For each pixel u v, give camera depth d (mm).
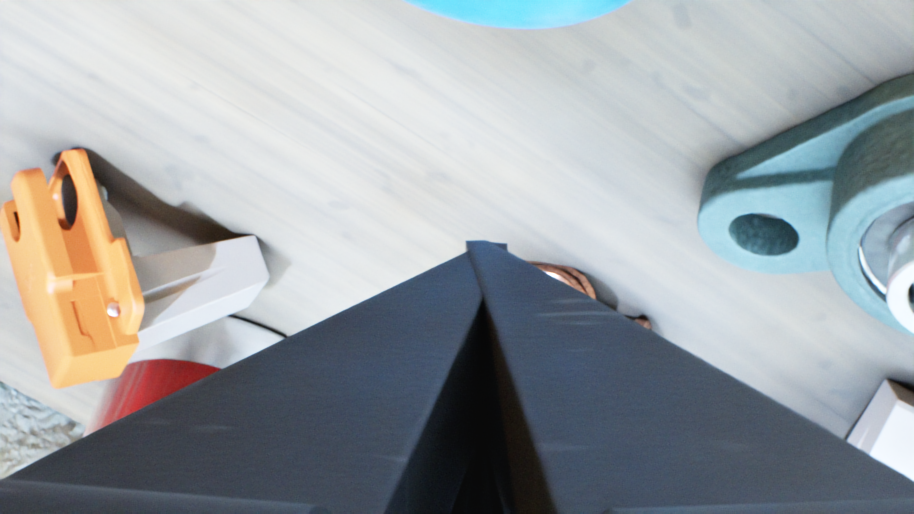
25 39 403
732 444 83
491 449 108
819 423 464
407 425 86
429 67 377
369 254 450
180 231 463
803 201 365
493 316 105
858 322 417
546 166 397
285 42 381
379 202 428
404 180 417
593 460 81
